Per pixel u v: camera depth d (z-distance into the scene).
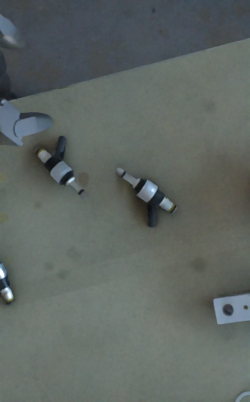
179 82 0.773
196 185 0.769
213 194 0.769
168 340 0.765
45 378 0.764
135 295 0.766
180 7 1.641
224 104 0.772
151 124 0.771
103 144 0.771
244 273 0.767
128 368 0.764
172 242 0.768
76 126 0.772
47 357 0.765
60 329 0.766
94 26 1.641
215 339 0.765
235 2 1.641
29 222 0.769
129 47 1.639
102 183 0.770
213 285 0.766
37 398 0.764
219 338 0.765
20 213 0.769
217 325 0.765
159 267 0.767
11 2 1.643
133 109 0.772
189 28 1.640
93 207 0.769
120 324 0.766
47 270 0.768
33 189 0.770
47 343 0.765
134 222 0.769
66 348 0.765
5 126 0.579
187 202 0.769
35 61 1.639
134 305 0.766
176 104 0.772
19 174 0.771
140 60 1.638
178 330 0.765
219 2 1.641
